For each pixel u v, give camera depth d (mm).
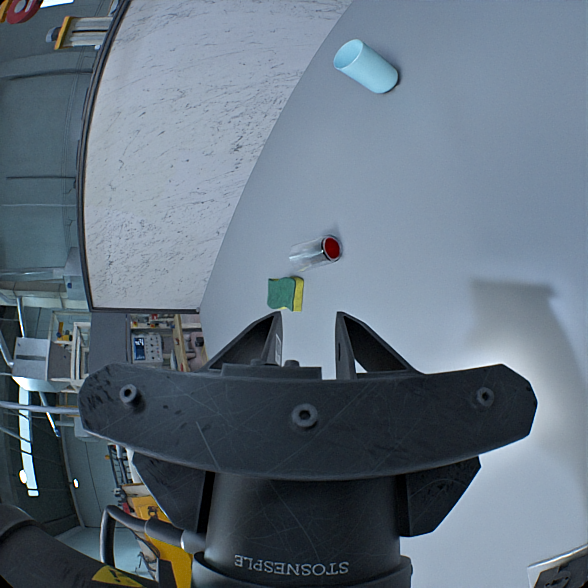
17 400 5759
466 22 180
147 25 299
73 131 3998
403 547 264
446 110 267
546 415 161
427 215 315
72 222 5985
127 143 547
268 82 570
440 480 53
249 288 762
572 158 133
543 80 127
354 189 428
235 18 375
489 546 147
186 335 5950
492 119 213
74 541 4092
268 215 683
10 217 4310
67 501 6822
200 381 50
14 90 1798
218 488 52
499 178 223
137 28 292
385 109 359
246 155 746
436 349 300
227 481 52
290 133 611
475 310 258
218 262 1021
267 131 702
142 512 1450
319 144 510
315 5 386
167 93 489
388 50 330
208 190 795
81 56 2464
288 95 622
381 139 373
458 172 270
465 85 230
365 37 371
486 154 232
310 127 538
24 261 5708
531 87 147
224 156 720
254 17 387
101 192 617
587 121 96
